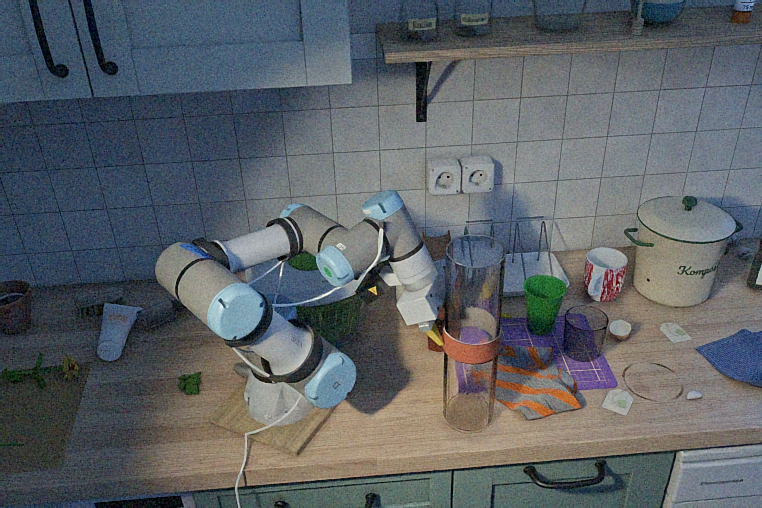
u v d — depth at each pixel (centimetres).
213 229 160.6
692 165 161.8
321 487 125.3
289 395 122.4
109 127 146.1
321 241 107.2
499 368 134.7
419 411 127.6
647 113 154.2
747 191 166.7
